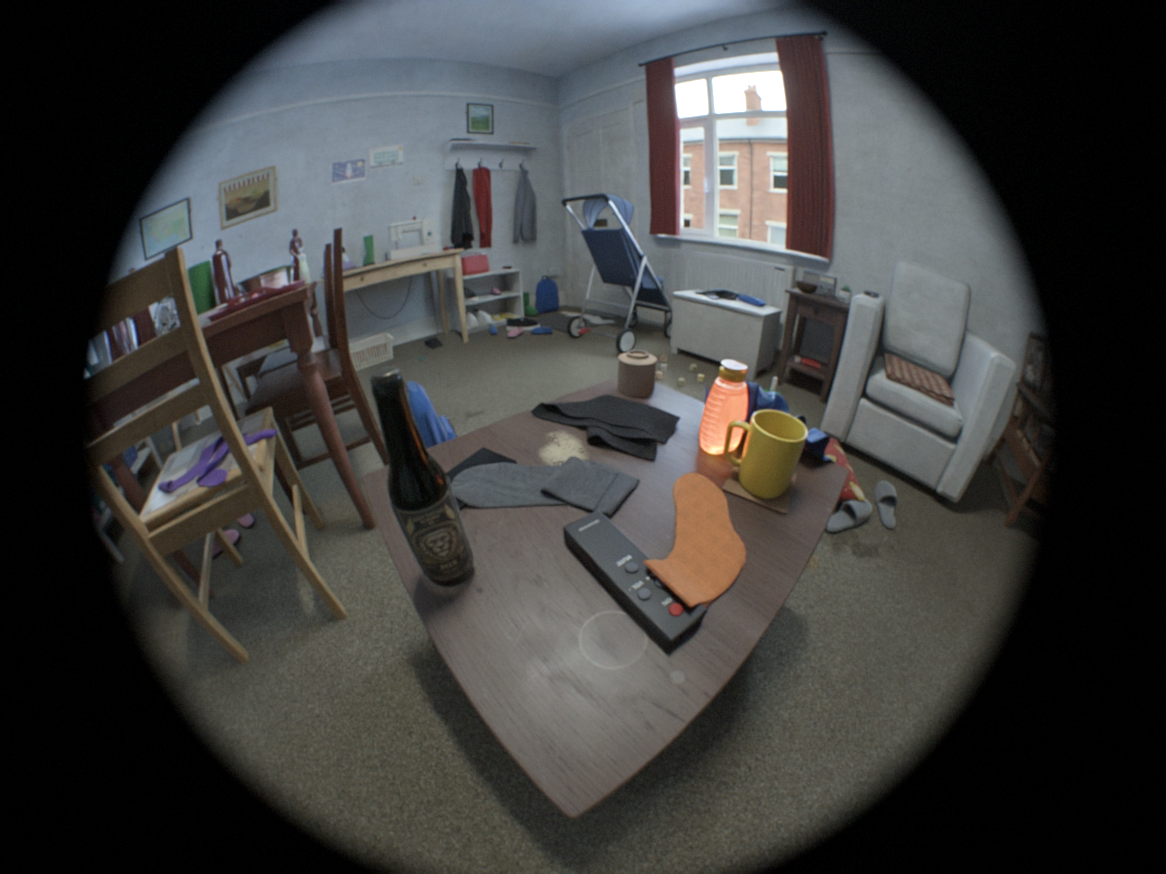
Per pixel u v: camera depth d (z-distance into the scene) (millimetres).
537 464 520
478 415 1604
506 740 195
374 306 2533
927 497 907
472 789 373
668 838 275
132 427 255
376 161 1954
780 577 317
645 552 371
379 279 2024
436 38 1352
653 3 1046
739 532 383
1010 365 482
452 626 290
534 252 3306
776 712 463
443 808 326
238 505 479
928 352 1049
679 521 401
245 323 540
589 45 1730
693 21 1185
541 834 299
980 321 885
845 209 1350
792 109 1180
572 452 544
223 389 1292
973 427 667
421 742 447
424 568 312
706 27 1197
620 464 515
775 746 396
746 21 979
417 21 1064
